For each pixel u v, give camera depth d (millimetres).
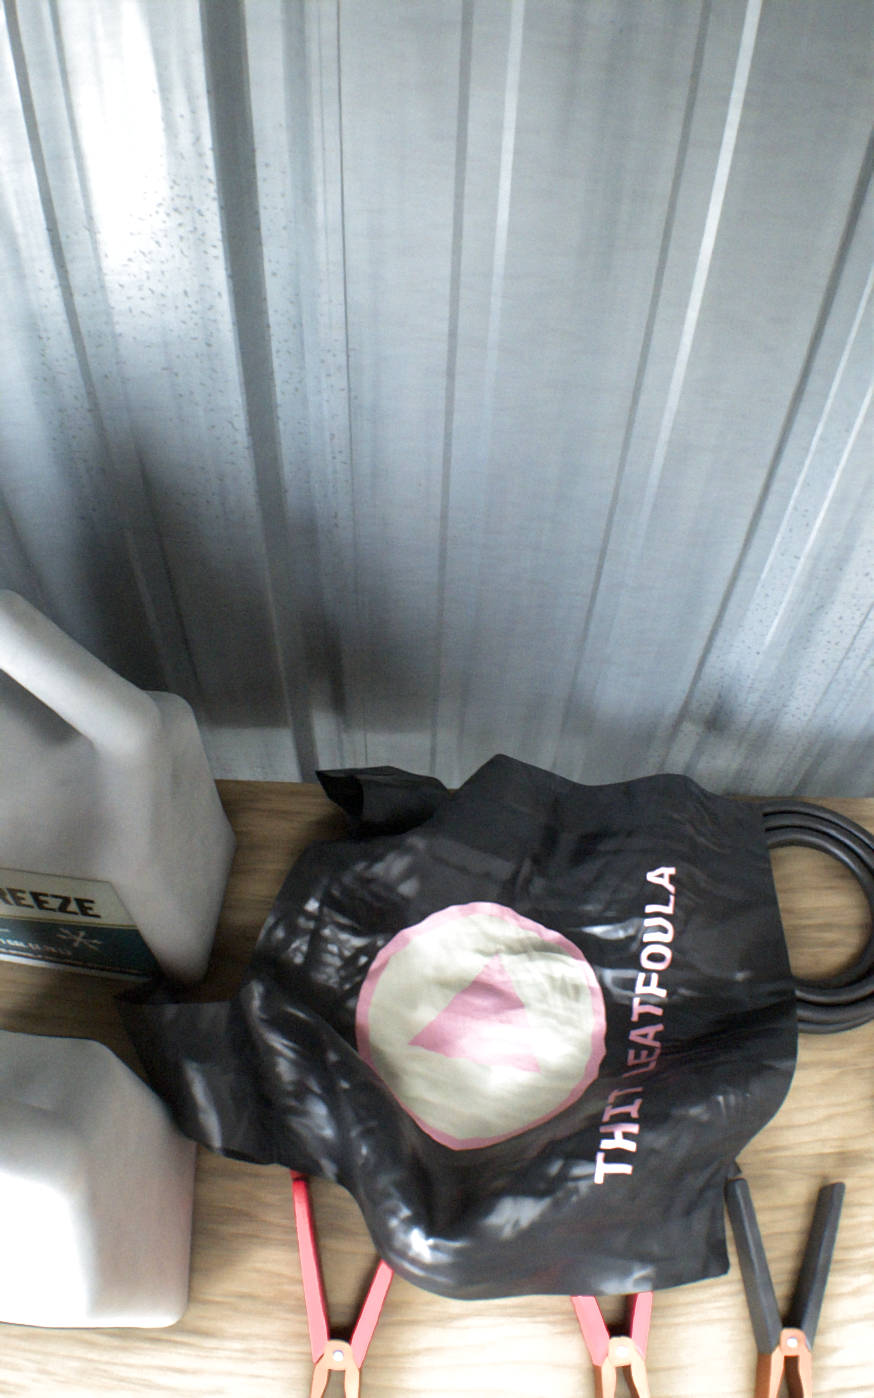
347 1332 355
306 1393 334
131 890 371
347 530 499
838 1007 454
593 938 477
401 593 540
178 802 404
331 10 276
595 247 359
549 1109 419
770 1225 389
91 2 267
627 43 283
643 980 462
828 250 349
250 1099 380
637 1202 361
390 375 418
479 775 508
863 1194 397
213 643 580
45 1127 236
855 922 511
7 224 344
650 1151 361
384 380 421
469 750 670
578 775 695
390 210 348
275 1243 383
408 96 306
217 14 280
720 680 624
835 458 449
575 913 489
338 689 629
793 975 478
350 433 446
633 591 533
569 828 529
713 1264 371
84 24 274
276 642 579
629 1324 346
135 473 470
